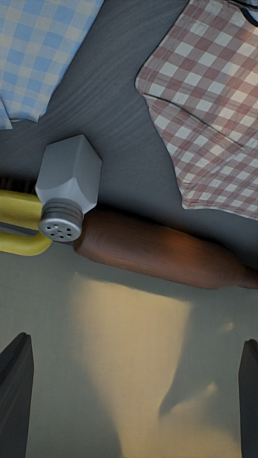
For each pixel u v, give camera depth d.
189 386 0.521
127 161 0.392
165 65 0.287
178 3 0.240
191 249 0.468
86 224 0.425
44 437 0.402
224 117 0.331
